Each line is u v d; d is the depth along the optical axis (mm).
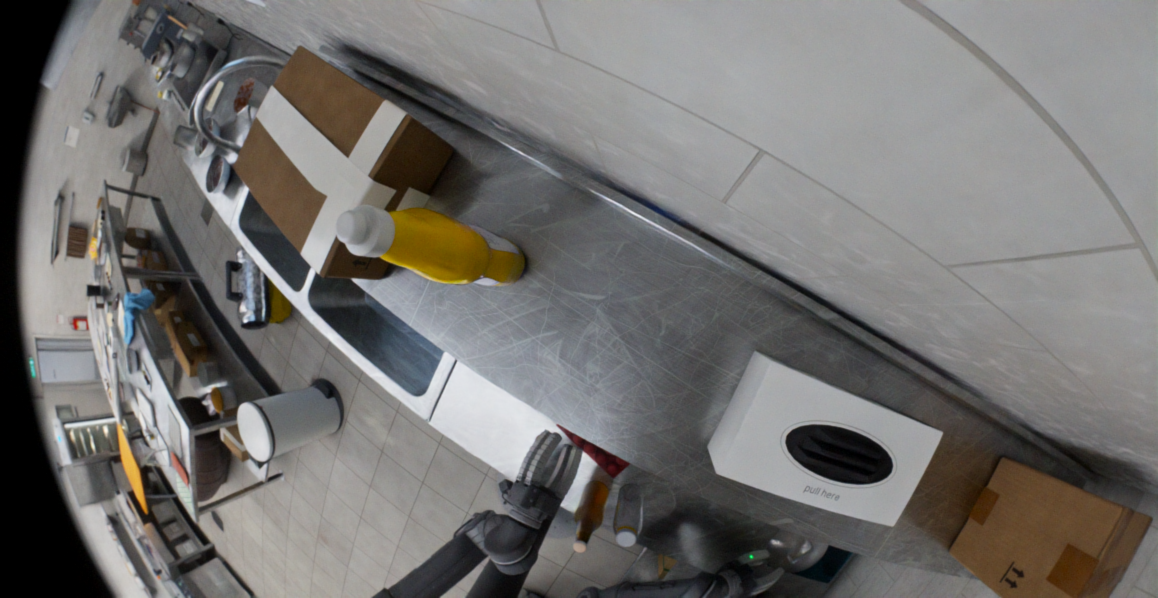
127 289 968
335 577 1683
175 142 898
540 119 291
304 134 315
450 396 930
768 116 130
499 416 926
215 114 1016
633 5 106
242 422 1196
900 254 171
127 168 1651
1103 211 59
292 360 1817
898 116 91
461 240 268
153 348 977
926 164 101
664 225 377
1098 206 60
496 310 401
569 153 357
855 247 198
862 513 318
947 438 385
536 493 641
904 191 122
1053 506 250
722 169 202
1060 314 113
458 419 925
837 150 125
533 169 413
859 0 65
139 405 866
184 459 883
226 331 1828
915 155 101
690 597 658
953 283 161
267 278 1693
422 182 387
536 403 393
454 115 388
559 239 407
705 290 402
